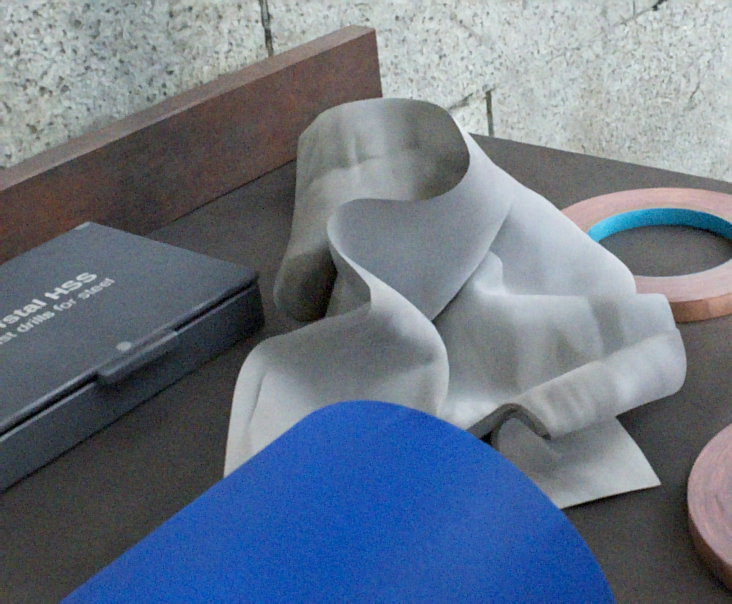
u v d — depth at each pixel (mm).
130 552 272
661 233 643
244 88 722
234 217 697
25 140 661
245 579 250
